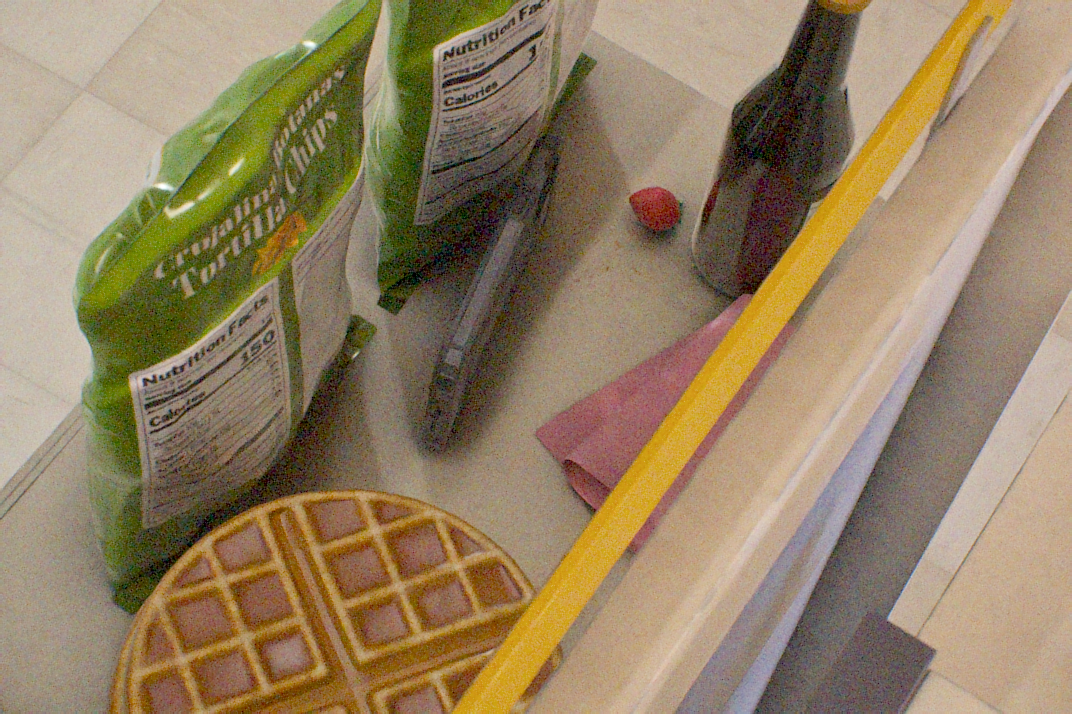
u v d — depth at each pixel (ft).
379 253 4.169
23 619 3.851
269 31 8.714
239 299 3.435
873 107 8.885
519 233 4.010
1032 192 4.175
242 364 3.554
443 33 3.704
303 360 3.709
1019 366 4.532
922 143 8.833
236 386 3.583
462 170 4.036
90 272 3.124
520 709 3.354
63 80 8.502
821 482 4.013
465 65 3.791
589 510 4.070
